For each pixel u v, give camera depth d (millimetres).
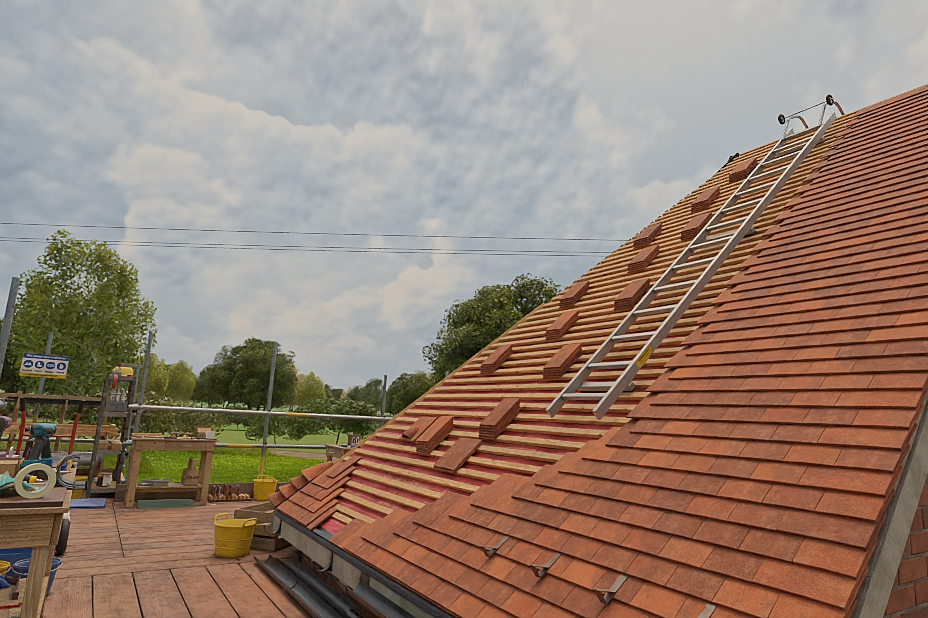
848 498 1731
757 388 2404
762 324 2809
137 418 6762
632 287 4157
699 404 2539
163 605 3286
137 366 6832
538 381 3889
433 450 3818
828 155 4275
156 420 49522
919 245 2647
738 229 3862
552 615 1980
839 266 2882
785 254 3313
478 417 3912
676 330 3352
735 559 1767
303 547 3883
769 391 2363
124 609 3191
